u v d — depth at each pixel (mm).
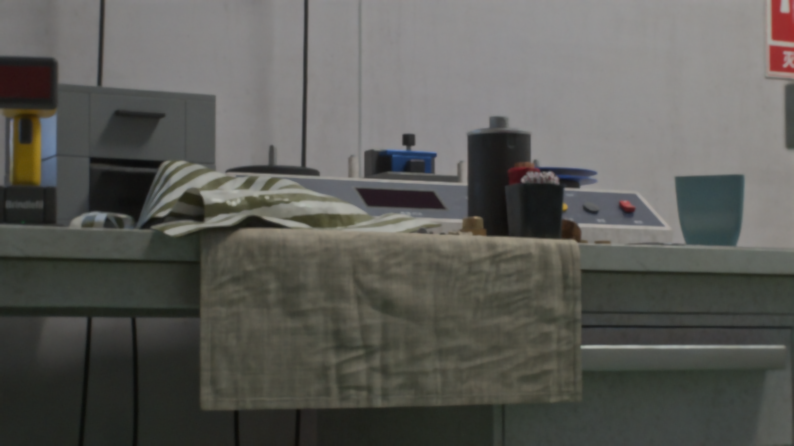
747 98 2814
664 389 1905
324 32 2484
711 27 2789
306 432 2439
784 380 1979
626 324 1887
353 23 2506
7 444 2252
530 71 2634
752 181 2809
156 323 2350
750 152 2810
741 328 1957
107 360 2317
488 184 1945
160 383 2348
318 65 2477
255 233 1672
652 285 1905
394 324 1727
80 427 2245
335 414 2199
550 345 1805
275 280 1673
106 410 2313
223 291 1649
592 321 1868
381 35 2525
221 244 1652
